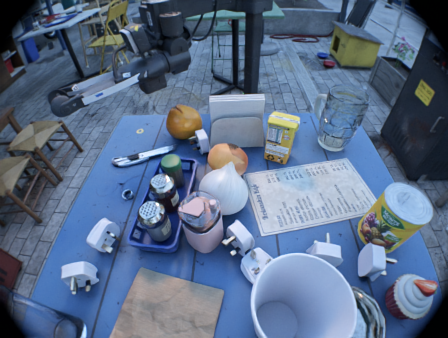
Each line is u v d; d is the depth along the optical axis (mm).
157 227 348
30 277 1035
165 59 447
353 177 461
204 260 362
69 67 2983
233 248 373
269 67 2534
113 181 486
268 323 290
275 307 303
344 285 184
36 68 3165
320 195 435
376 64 2078
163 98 2158
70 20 1939
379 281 320
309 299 247
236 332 291
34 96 2452
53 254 373
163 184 364
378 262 293
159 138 578
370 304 279
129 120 642
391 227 302
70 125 1948
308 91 2129
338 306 193
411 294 255
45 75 2887
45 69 3064
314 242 350
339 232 382
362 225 365
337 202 422
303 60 2657
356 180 455
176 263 360
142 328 295
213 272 348
